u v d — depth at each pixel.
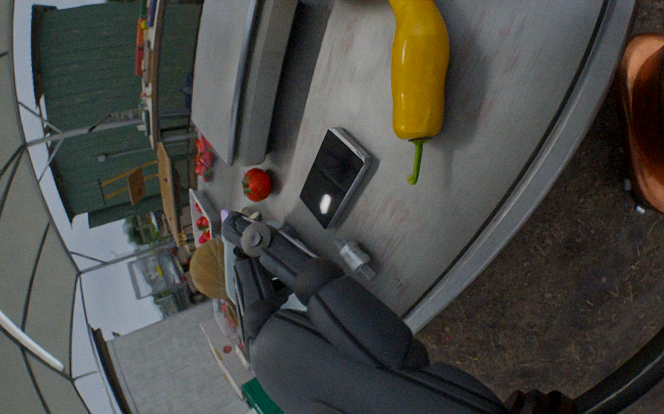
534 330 0.860
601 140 0.558
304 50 0.301
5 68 0.656
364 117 0.265
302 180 0.369
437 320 1.245
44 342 1.138
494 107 0.171
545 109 0.142
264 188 0.408
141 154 3.175
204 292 0.515
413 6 0.151
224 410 2.750
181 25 2.443
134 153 3.075
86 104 2.133
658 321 0.402
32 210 1.351
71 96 1.910
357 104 0.267
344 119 0.285
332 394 0.057
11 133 0.943
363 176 0.285
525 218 0.133
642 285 0.480
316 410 0.057
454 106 0.195
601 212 0.605
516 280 0.904
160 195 3.963
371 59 0.238
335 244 0.351
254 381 0.504
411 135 0.192
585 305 0.679
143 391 2.450
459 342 1.166
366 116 0.263
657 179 0.306
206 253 0.515
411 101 0.177
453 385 0.054
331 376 0.059
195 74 0.397
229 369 0.839
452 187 0.216
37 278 1.298
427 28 0.149
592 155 0.597
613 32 0.061
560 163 0.109
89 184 2.728
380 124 0.253
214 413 2.661
